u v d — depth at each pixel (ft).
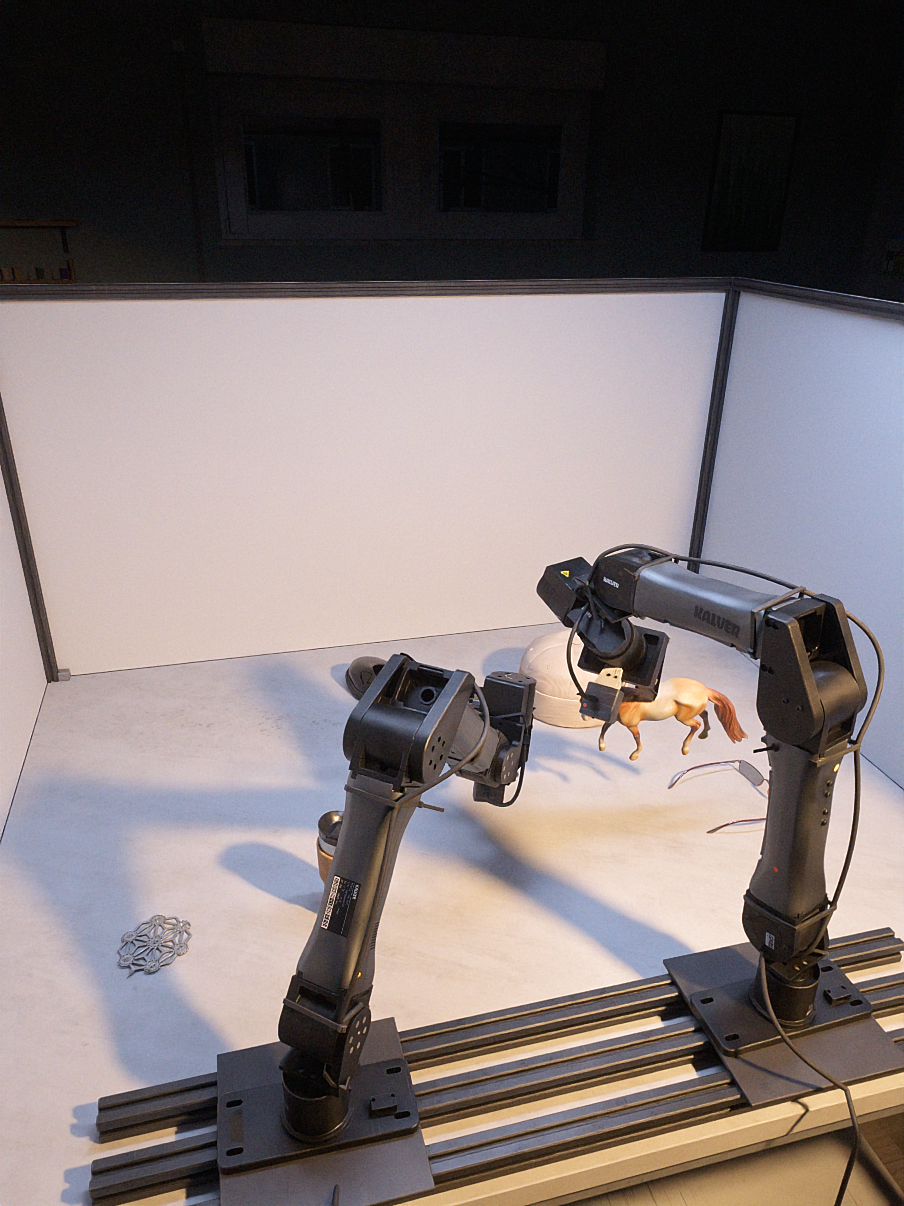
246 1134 2.704
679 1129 2.885
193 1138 2.745
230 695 5.326
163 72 11.762
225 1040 3.173
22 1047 3.141
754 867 4.021
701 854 4.094
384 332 5.123
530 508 5.846
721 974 3.319
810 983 3.048
